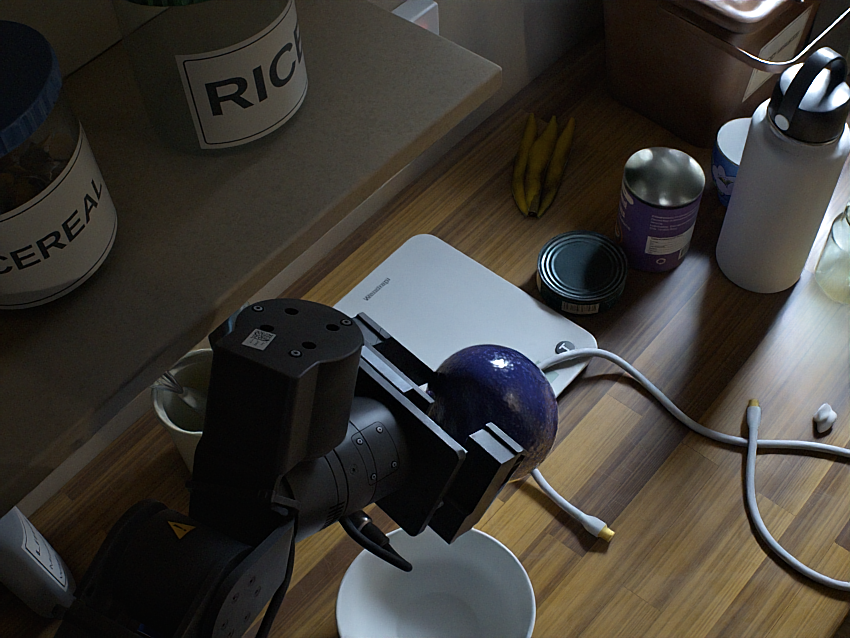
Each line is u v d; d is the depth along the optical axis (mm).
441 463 578
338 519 560
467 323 998
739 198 955
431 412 691
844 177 1109
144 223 599
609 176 1119
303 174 615
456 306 1009
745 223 962
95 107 658
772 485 907
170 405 889
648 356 990
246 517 510
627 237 1019
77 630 445
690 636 832
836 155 867
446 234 1082
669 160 1008
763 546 874
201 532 471
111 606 461
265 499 482
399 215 1099
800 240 954
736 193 960
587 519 886
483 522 901
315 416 498
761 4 957
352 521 569
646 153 1000
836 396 955
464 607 852
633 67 1116
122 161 628
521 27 1120
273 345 488
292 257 598
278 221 595
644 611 848
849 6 2308
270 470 491
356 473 554
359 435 564
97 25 673
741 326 1004
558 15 1169
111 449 954
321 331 507
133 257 585
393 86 654
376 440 569
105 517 915
